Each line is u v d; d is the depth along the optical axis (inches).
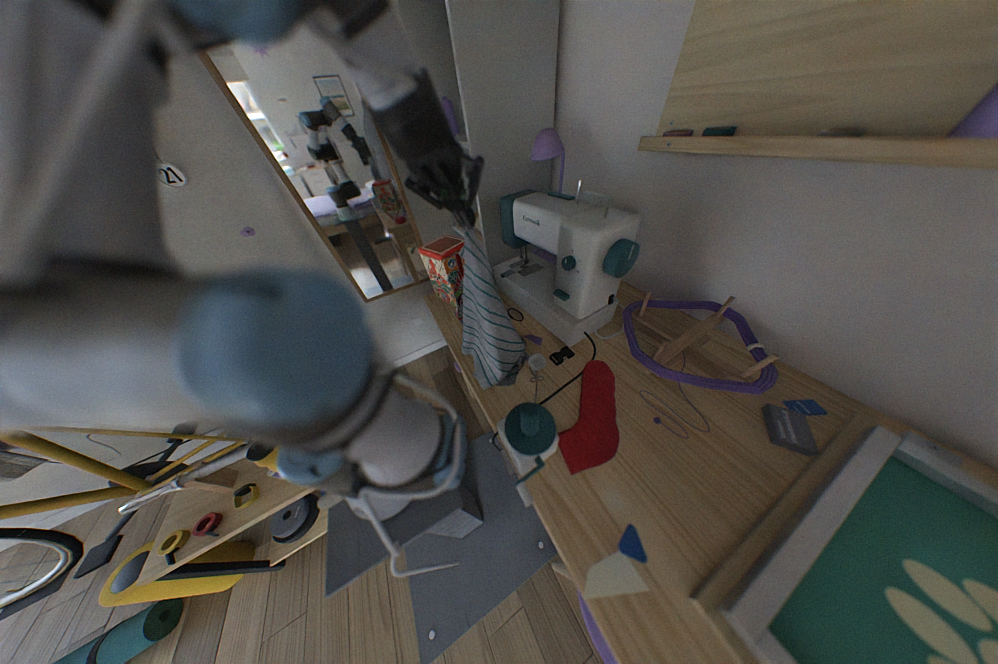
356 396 5.49
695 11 15.63
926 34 10.24
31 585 34.70
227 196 29.82
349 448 5.83
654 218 24.20
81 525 41.58
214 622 31.39
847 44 11.79
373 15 6.74
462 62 21.95
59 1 4.03
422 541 34.93
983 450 13.56
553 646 27.28
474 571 32.08
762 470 14.45
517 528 34.91
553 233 19.47
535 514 35.90
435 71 32.02
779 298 18.45
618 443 16.29
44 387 3.15
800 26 12.67
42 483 37.58
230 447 35.42
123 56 3.33
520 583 30.83
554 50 25.04
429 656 27.35
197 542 24.00
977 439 13.58
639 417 17.56
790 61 13.36
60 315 3.23
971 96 10.00
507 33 22.35
